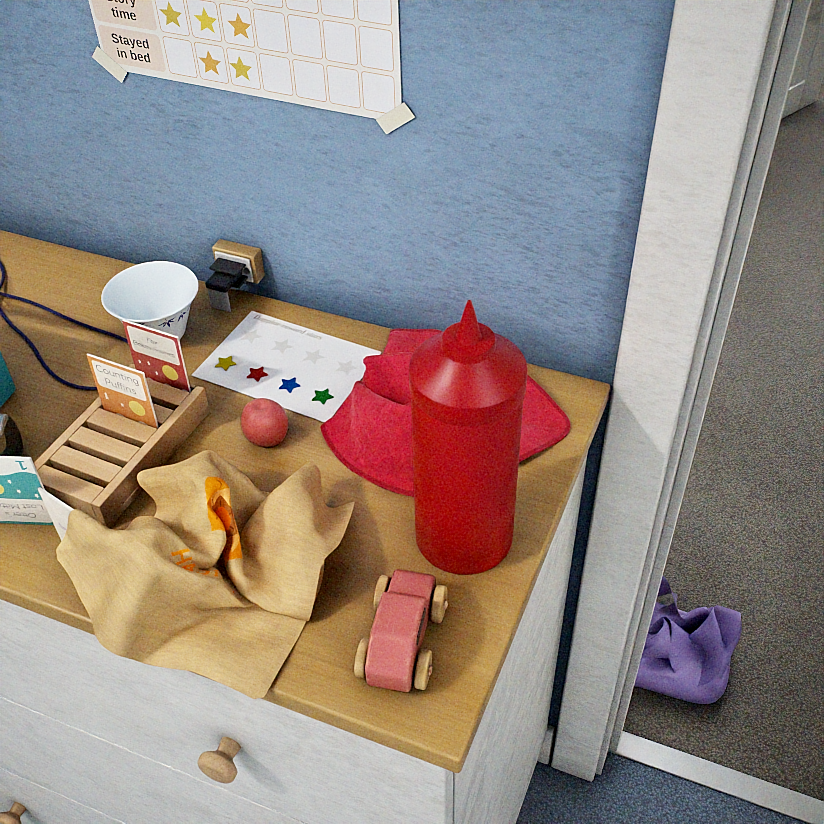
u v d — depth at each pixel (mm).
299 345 976
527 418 895
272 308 1019
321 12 804
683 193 772
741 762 1486
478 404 652
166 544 729
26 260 1086
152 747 918
